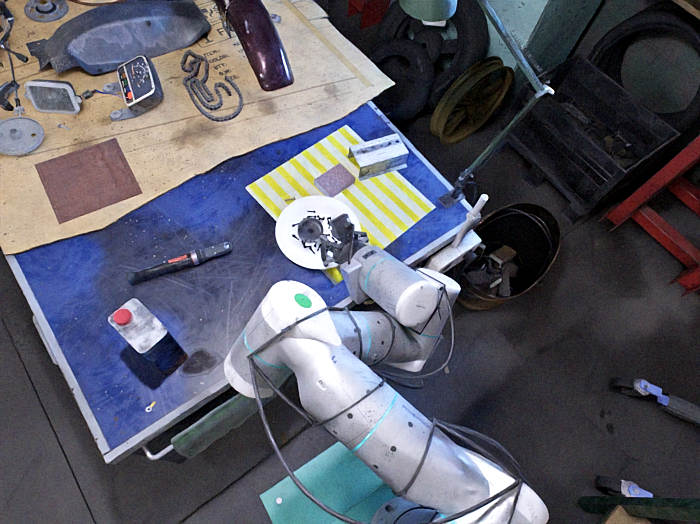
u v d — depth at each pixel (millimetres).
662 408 1786
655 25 2022
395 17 2342
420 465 591
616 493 1621
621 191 2383
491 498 574
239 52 1521
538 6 1979
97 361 1042
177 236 1205
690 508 1199
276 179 1319
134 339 884
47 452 1582
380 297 888
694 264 2027
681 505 1234
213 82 1449
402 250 1256
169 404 1016
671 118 2230
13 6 1505
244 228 1236
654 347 1998
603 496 1579
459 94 2069
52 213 1185
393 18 2346
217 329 1103
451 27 2424
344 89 1495
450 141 2365
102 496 1540
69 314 1084
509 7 2092
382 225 1285
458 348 1903
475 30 2143
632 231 2273
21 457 1568
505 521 577
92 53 1391
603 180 2002
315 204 1263
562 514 1660
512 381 1863
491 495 596
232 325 1111
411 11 1031
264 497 1574
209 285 1152
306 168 1348
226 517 1548
